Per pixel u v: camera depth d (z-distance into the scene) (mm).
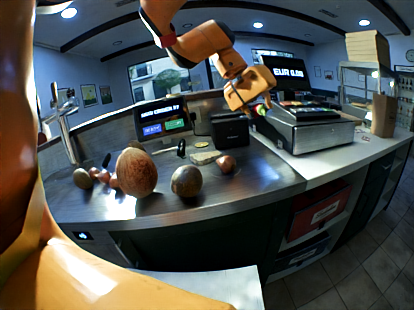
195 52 343
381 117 468
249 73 372
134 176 370
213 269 557
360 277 529
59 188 576
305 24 2344
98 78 3608
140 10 183
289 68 624
